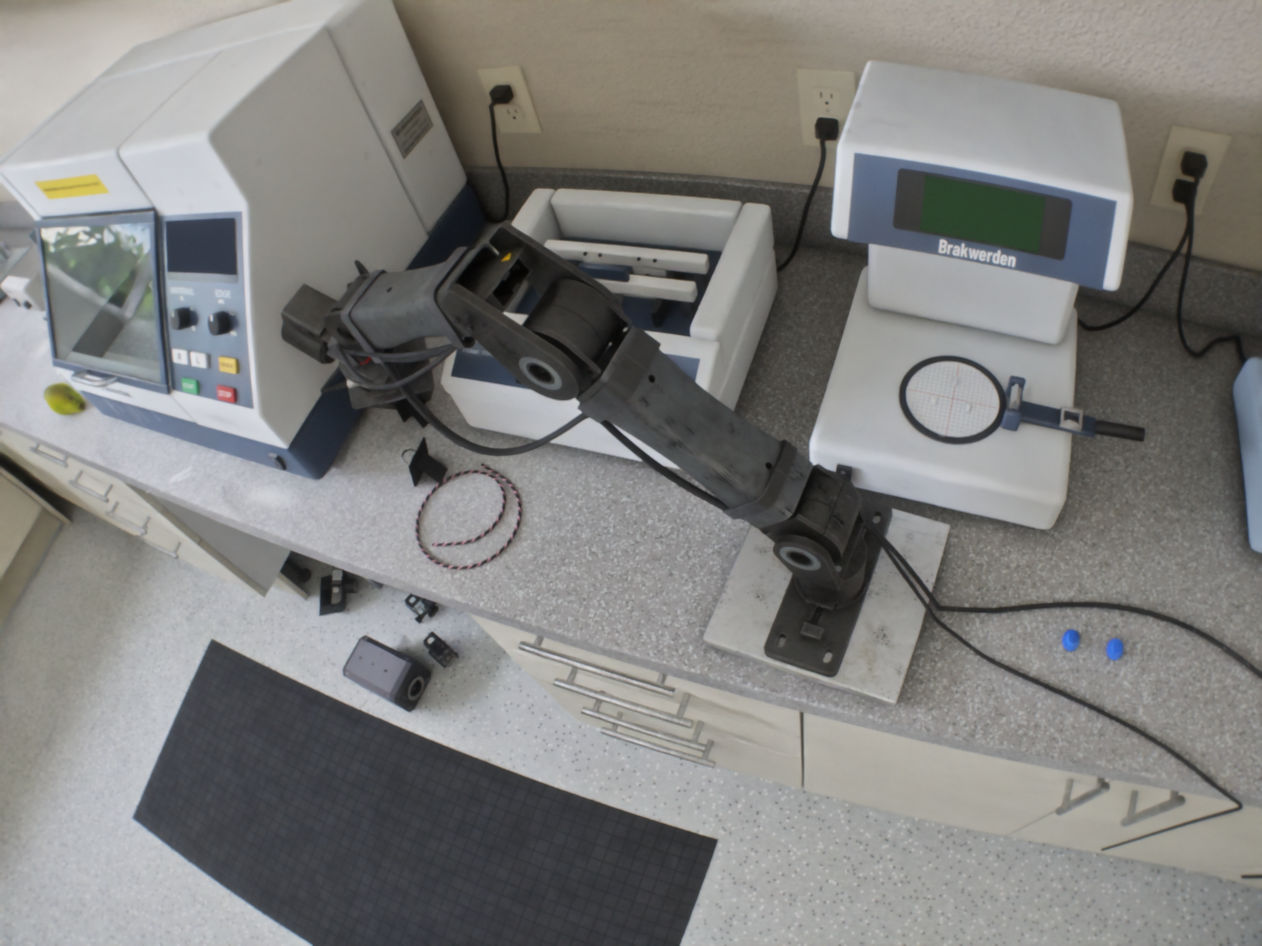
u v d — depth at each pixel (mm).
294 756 1741
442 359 631
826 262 1013
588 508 880
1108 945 1170
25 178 854
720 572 806
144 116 768
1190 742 595
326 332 763
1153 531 718
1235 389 751
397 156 949
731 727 1092
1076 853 1287
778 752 1139
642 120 965
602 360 646
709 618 781
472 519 904
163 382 891
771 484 624
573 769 1622
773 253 929
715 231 909
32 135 897
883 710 693
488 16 884
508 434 961
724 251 846
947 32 700
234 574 1729
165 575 2153
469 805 1606
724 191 1002
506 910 1463
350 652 1884
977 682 686
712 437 624
